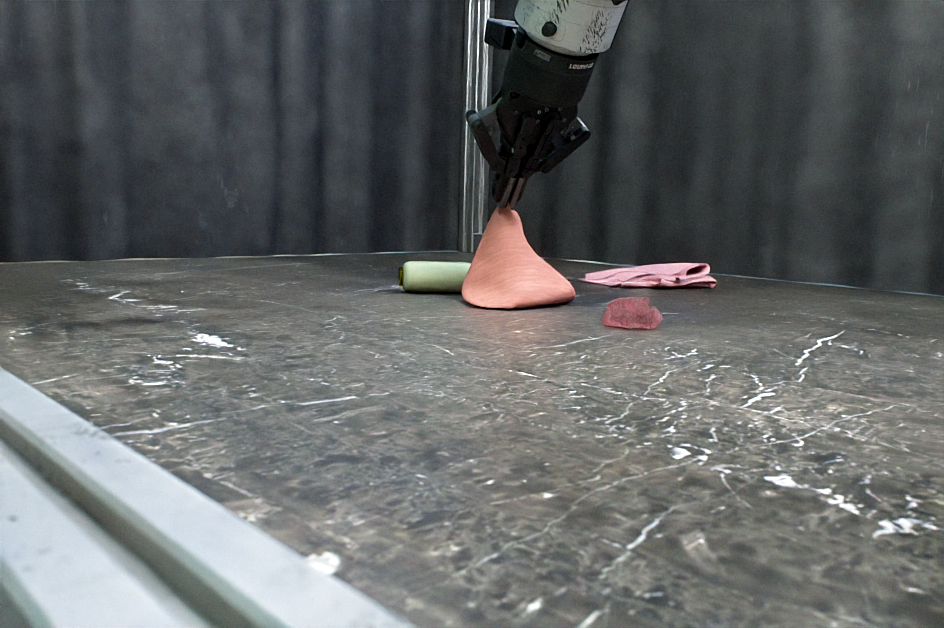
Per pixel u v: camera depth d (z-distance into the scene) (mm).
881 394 455
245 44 1259
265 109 1288
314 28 1335
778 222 1168
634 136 1345
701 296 924
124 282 888
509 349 558
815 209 1130
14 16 1047
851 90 1089
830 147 1113
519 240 806
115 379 435
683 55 1262
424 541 241
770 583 221
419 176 1523
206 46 1213
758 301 892
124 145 1166
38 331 572
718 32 1214
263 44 1273
